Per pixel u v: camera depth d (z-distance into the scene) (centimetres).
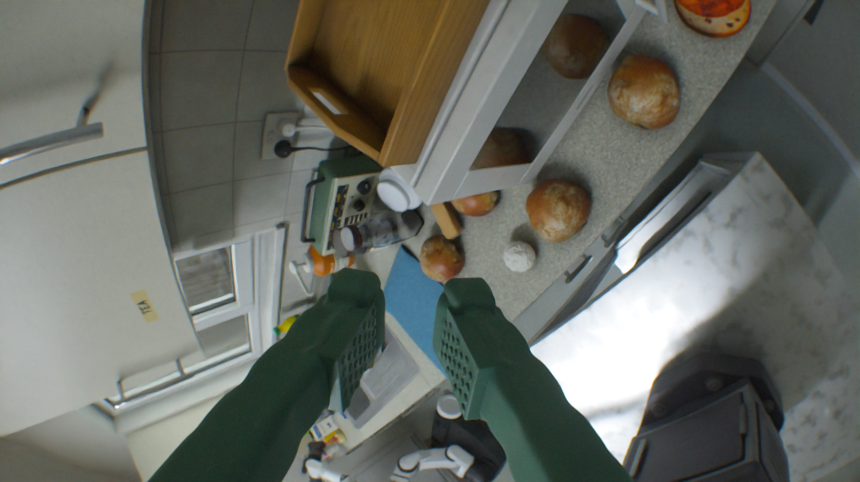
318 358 7.3
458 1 19.6
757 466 14.2
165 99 39.5
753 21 20.3
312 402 6.9
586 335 46.6
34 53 8.1
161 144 44.4
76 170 16.5
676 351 36.3
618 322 42.3
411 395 95.2
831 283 18.7
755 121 70.4
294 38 35.5
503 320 9.9
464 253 65.2
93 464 86.9
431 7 24.2
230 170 60.3
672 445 27.1
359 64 32.8
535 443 5.5
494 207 55.6
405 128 26.9
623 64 32.4
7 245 12.8
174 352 43.0
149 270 29.7
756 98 67.5
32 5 5.8
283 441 5.5
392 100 30.7
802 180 61.7
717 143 83.4
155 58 33.3
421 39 26.0
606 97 38.5
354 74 33.8
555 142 43.2
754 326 27.5
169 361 43.5
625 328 41.6
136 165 21.2
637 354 40.9
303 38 36.4
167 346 40.7
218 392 132.6
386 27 28.5
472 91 25.4
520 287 57.7
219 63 42.3
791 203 21.9
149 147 22.7
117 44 13.3
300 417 6.4
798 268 22.3
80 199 18.2
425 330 80.0
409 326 84.1
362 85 33.3
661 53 31.0
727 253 29.4
